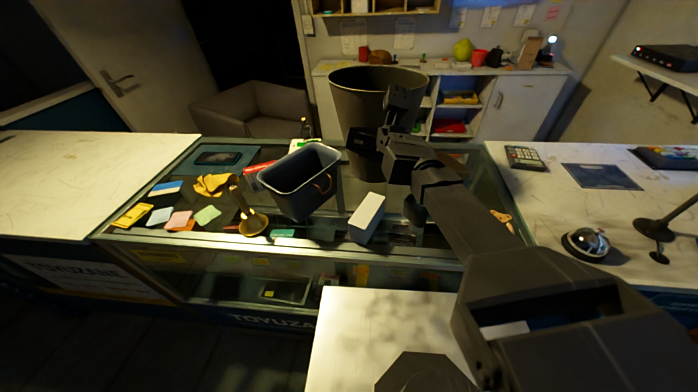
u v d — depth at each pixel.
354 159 0.718
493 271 0.145
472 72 1.645
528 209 0.653
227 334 1.321
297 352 1.246
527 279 0.139
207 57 4.543
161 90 1.743
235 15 5.315
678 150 0.770
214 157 0.877
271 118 2.180
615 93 1.628
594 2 1.588
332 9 1.719
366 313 0.547
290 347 1.264
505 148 0.857
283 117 2.160
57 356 1.276
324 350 0.497
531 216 0.635
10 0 1.966
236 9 5.730
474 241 0.175
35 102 1.263
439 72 1.668
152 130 1.686
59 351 1.293
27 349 1.306
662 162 0.743
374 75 0.693
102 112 1.524
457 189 0.235
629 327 0.111
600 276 0.139
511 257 0.153
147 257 0.711
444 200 0.221
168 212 0.692
